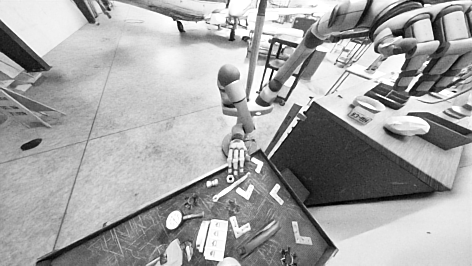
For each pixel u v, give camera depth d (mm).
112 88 2234
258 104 941
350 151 572
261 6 537
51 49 3151
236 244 365
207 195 447
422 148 469
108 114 1787
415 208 404
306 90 2885
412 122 446
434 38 143
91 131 1560
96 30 4724
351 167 594
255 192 469
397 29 169
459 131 479
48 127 1542
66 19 4177
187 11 3525
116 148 1431
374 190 541
